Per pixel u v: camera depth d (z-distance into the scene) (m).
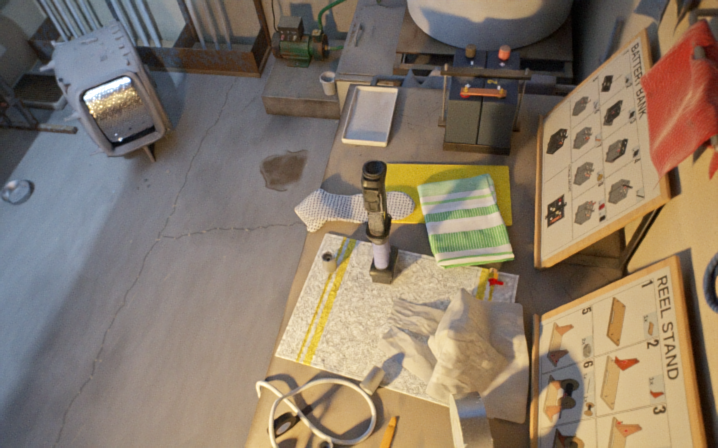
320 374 1.104
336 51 2.735
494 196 1.282
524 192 1.302
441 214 1.272
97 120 2.310
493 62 1.318
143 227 2.394
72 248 2.368
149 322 2.136
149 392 1.981
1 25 2.878
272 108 2.665
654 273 0.885
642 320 0.872
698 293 0.823
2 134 2.808
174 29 3.029
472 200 1.287
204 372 2.003
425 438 1.019
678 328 0.806
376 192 0.927
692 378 0.758
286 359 1.128
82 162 2.645
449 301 1.161
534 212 1.268
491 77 1.287
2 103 2.519
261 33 2.844
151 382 2.001
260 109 2.732
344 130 1.446
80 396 1.997
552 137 1.330
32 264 2.341
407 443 1.017
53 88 2.901
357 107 1.503
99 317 2.169
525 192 1.302
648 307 0.871
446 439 1.015
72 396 2.000
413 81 1.578
